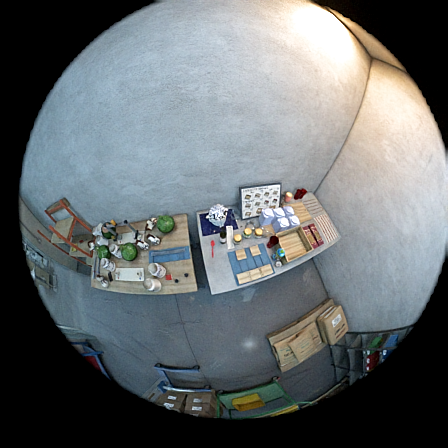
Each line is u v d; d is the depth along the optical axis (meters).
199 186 0.995
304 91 0.533
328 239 1.151
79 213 0.625
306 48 0.248
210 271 0.897
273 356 0.763
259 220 1.242
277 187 1.216
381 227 0.673
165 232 0.986
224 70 0.391
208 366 0.618
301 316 1.190
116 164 0.571
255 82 0.475
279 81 0.477
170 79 0.351
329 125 0.785
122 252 0.724
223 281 0.856
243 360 0.738
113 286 0.597
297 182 1.346
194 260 1.691
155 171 0.750
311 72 0.404
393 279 0.365
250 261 0.976
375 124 0.511
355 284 0.902
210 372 0.534
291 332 0.950
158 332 0.861
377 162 0.646
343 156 1.065
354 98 0.519
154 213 1.069
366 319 0.471
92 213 0.728
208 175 0.936
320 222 1.296
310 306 1.282
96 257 0.692
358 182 0.941
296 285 1.532
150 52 0.173
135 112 0.406
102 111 0.279
